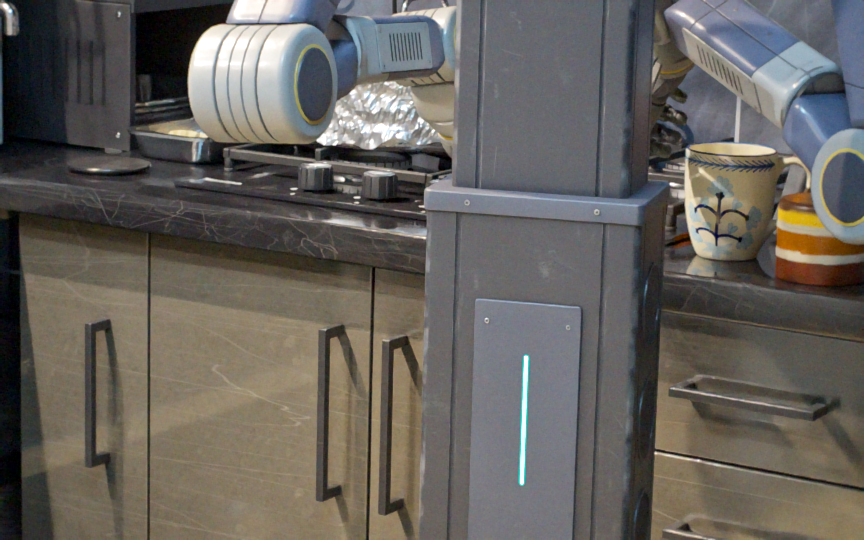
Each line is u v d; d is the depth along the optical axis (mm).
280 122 1752
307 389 2530
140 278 2632
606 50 1677
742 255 2290
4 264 3512
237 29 1782
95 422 2666
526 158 1707
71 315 2696
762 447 2248
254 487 2590
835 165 1833
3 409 2986
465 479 1750
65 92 2936
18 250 3533
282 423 2556
